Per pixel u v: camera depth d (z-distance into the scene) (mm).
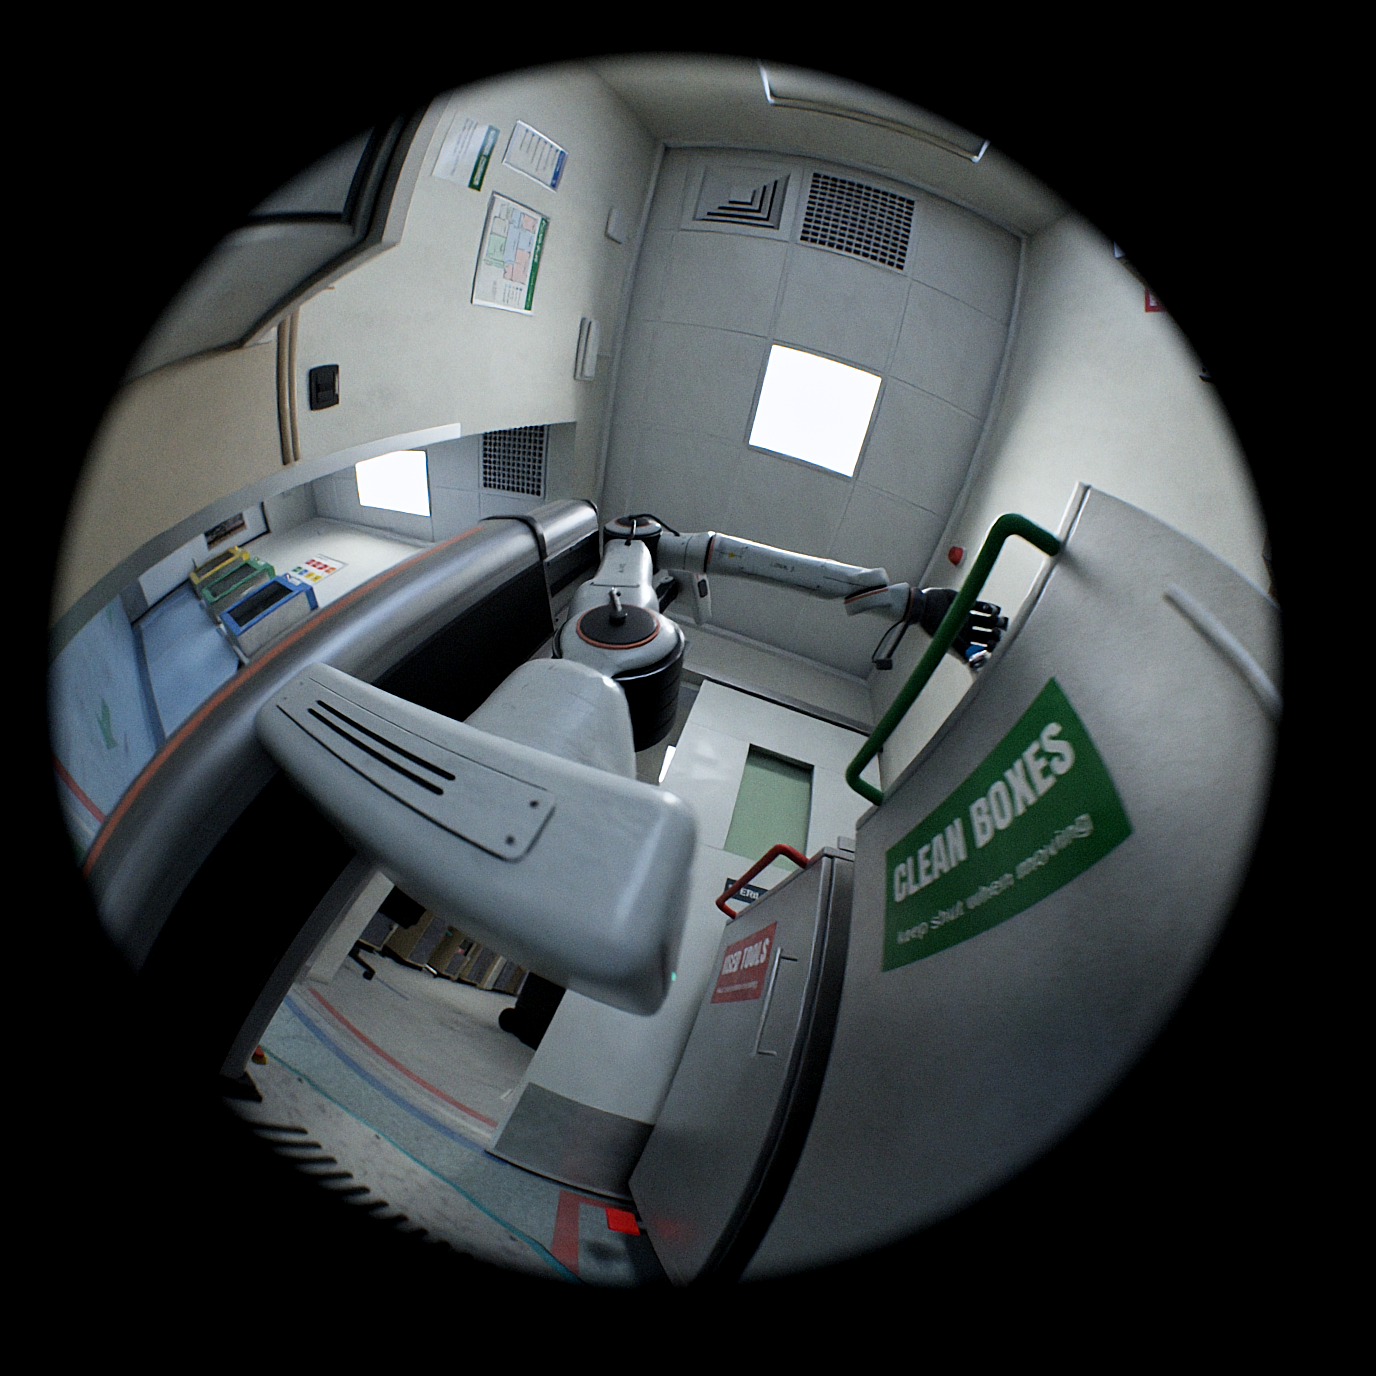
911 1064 159
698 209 971
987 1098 72
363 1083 371
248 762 157
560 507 556
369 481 2647
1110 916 82
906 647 1876
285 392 403
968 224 521
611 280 1220
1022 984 120
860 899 408
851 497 1740
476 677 406
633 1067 664
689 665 1999
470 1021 1874
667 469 1980
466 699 395
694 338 1488
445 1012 1715
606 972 88
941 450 1406
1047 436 763
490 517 465
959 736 339
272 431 428
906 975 245
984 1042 114
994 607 485
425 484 2500
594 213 819
